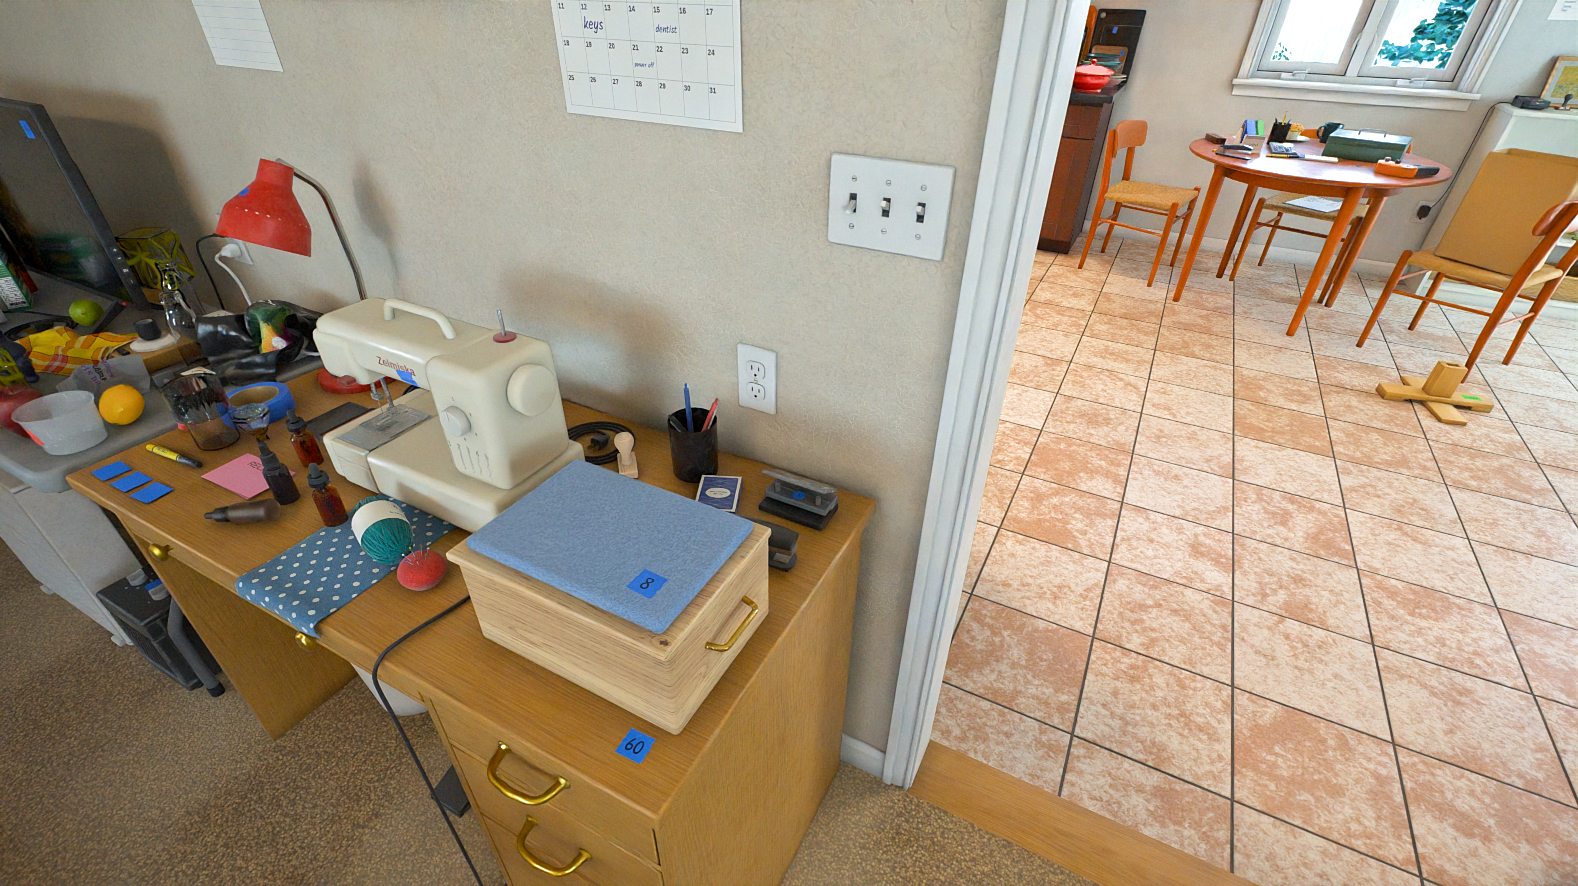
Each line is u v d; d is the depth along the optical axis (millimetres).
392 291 1494
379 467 1060
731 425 1221
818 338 1045
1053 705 1689
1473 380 3093
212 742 1582
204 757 1552
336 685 1687
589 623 719
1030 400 2900
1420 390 2932
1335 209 3703
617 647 733
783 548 965
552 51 1013
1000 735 1620
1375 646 1851
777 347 1089
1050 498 2358
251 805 1464
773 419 1168
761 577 863
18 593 1947
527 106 1083
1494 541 2204
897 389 1025
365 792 1490
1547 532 2243
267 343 1475
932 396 1003
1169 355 3262
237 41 1323
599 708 801
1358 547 2173
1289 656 1820
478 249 1300
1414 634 1886
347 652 985
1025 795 1497
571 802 861
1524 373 3155
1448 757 1588
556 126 1076
